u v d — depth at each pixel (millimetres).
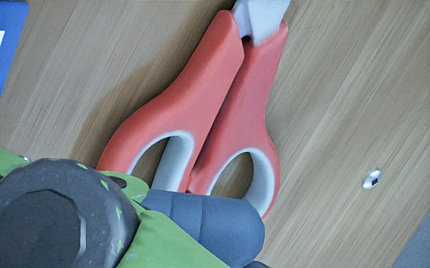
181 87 304
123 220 113
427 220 2342
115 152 303
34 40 272
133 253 111
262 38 307
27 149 295
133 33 290
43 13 268
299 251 412
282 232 396
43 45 275
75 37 280
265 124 349
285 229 396
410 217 446
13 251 114
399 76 375
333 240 421
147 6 287
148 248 111
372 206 422
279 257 406
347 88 362
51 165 117
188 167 320
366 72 363
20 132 290
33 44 273
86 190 115
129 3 283
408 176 423
